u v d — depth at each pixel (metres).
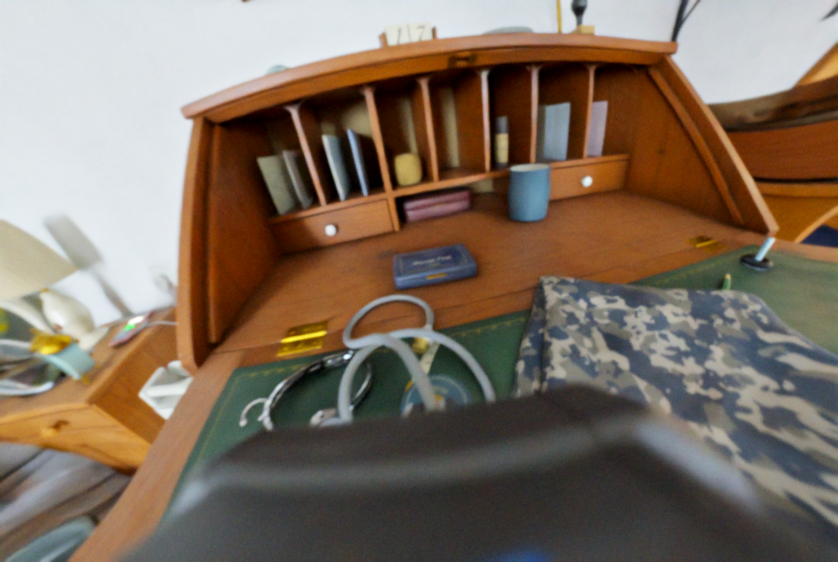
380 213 0.428
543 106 0.379
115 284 0.623
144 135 0.445
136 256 0.591
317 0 0.379
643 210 0.351
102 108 0.392
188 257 0.232
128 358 0.476
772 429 0.080
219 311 0.263
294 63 0.435
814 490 0.067
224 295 0.276
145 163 0.477
